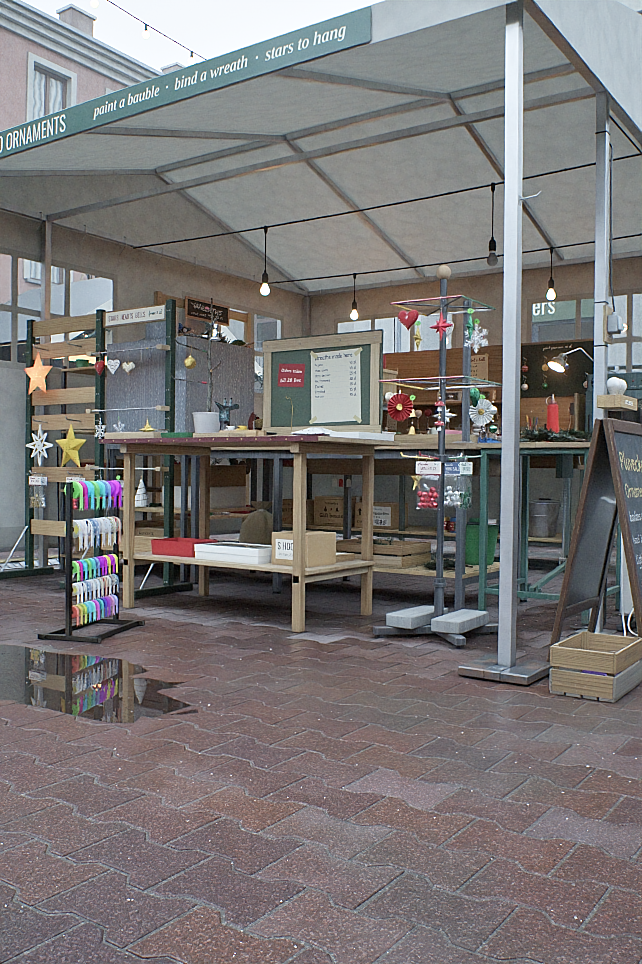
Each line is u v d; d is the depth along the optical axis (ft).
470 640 11.400
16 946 3.917
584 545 10.079
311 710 7.973
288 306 25.816
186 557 13.362
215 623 12.433
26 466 17.490
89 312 31.633
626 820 5.470
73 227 19.023
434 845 5.096
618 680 8.375
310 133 18.460
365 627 12.248
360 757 6.665
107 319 16.201
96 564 11.580
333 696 8.474
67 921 4.155
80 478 16.507
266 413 15.456
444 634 11.251
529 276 22.553
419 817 5.506
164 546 13.618
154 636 11.391
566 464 13.961
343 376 14.567
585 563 10.254
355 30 10.082
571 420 21.444
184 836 5.178
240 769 6.360
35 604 13.872
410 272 24.217
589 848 5.053
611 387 11.547
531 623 12.726
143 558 13.557
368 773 6.318
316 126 18.370
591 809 5.653
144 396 17.307
